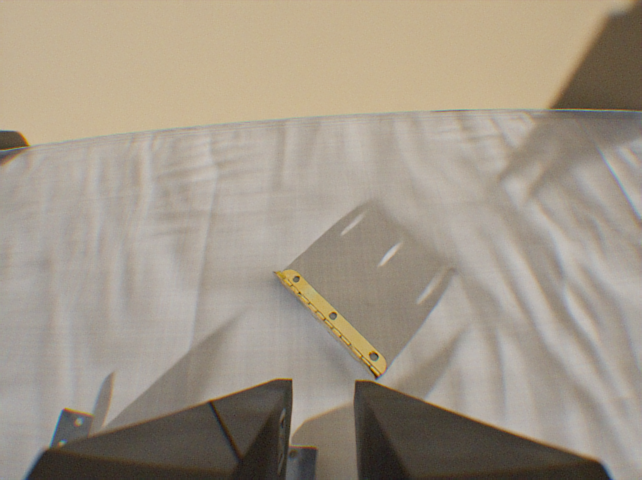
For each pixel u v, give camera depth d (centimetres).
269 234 20.5
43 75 22.0
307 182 22.5
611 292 17.4
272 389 10.8
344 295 18.3
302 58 22.5
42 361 16.9
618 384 14.9
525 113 25.4
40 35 19.9
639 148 23.1
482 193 21.4
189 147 24.8
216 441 5.6
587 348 16.0
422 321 17.3
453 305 17.7
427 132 24.5
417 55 22.5
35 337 17.6
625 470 12.9
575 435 14.0
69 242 20.9
